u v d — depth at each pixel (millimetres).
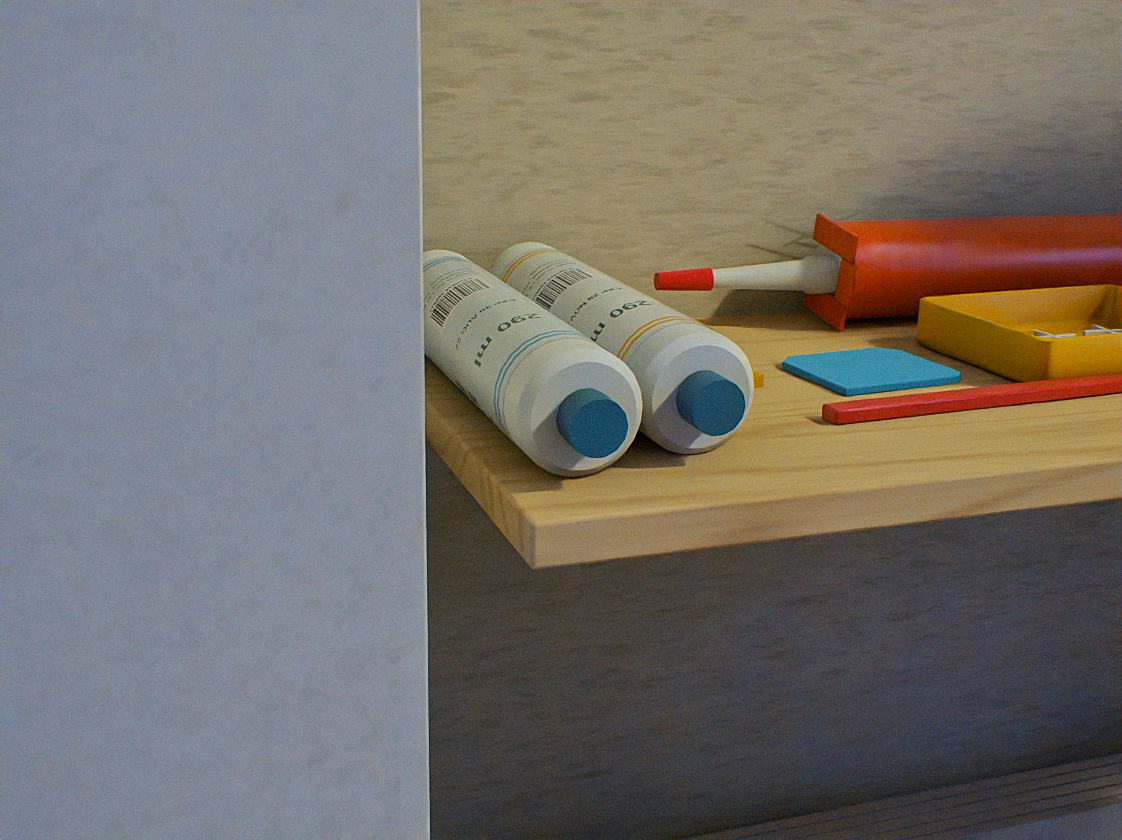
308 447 395
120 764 403
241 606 402
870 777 901
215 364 379
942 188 791
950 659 895
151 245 364
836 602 850
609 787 833
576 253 727
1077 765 899
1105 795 865
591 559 466
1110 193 832
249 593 402
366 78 371
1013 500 520
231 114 362
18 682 386
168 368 375
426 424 591
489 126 692
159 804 411
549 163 708
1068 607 917
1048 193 817
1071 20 788
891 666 880
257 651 408
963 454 533
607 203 725
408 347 396
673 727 836
